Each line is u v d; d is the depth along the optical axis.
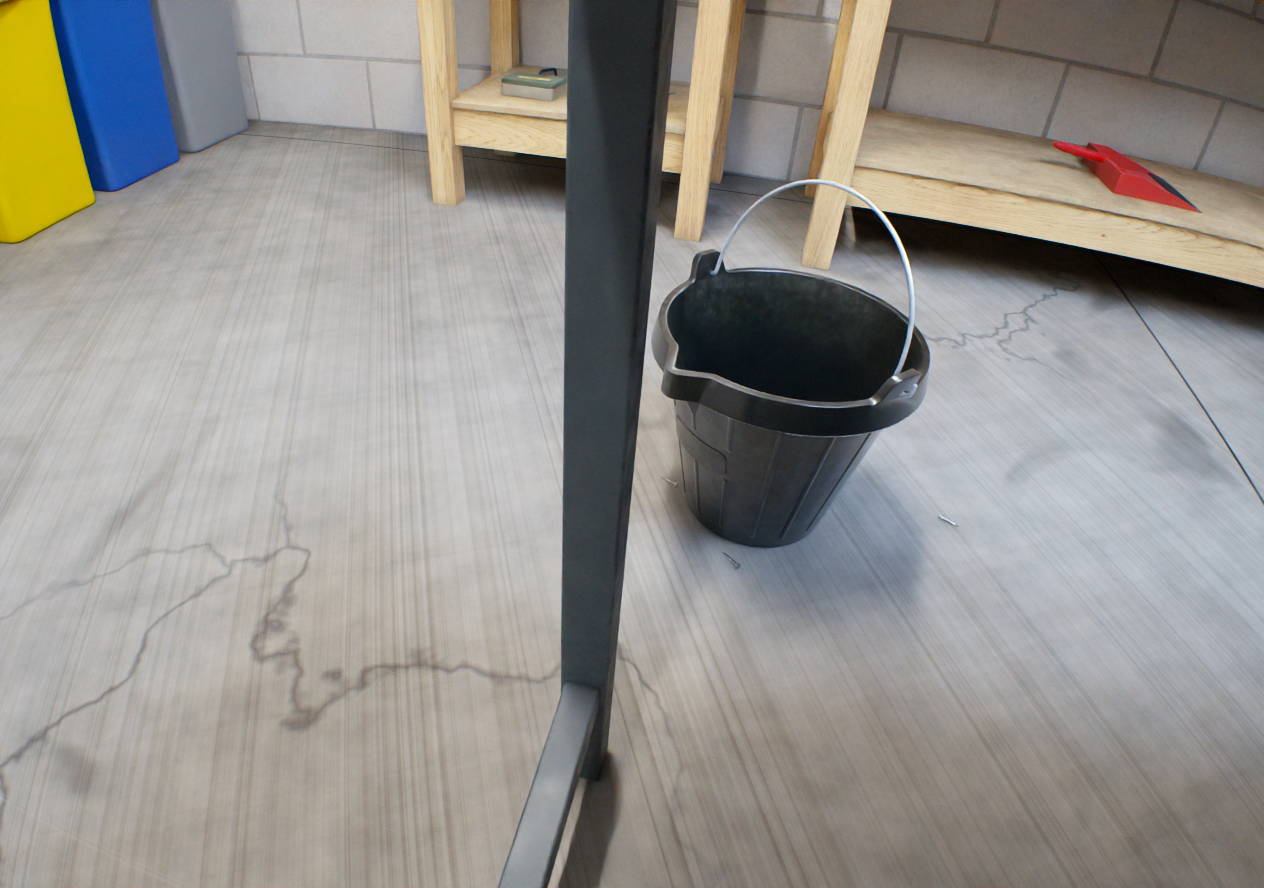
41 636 0.753
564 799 0.503
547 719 0.732
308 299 1.385
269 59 2.201
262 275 1.455
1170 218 1.381
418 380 1.191
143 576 0.834
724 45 1.434
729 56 1.828
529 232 1.694
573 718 0.554
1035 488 1.066
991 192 1.456
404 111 2.221
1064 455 1.136
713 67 1.465
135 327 1.276
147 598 0.810
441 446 1.061
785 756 0.714
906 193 1.501
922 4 1.731
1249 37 1.549
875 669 0.801
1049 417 1.219
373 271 1.492
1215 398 1.315
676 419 0.885
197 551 0.873
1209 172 1.778
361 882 0.594
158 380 1.150
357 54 2.137
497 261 1.561
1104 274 1.749
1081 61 1.711
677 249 1.667
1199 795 0.680
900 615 0.864
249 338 1.264
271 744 0.686
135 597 0.809
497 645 0.798
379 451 1.044
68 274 1.432
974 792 0.688
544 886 0.460
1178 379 1.360
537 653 0.793
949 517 1.005
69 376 1.145
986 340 1.420
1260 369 1.428
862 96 1.388
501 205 1.818
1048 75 1.754
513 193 1.889
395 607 0.830
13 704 0.683
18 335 1.237
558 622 0.827
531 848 0.474
